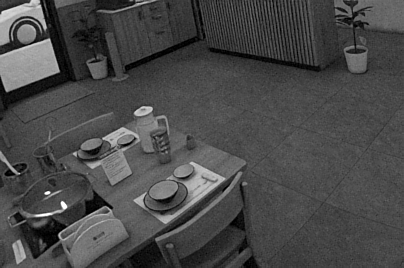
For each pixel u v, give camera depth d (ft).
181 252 3.575
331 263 5.502
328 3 13.217
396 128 9.114
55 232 3.748
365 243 5.838
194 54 16.422
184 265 4.194
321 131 9.395
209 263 4.246
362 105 10.386
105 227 3.480
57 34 14.562
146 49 15.965
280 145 9.032
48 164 4.769
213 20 15.647
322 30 12.959
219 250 4.475
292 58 13.398
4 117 11.863
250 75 13.359
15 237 3.779
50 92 14.000
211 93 12.336
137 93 13.099
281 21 13.240
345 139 8.942
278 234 6.338
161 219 4.008
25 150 9.659
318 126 9.631
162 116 11.214
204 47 17.208
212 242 4.633
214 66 14.686
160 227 3.873
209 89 12.661
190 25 17.767
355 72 12.416
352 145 8.678
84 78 15.175
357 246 5.800
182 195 4.359
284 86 12.140
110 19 14.790
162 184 4.459
